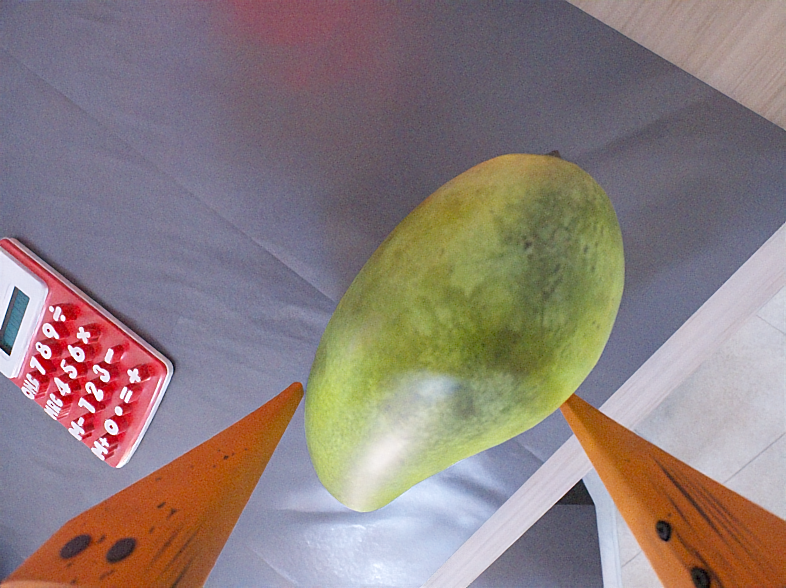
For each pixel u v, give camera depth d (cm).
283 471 17.4
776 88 11.1
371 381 9.6
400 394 9.3
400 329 8.9
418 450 10.1
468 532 15.5
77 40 16.7
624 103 12.0
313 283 15.6
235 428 10.1
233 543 18.8
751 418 83.2
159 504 7.3
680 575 6.2
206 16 15.1
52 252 18.9
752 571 5.6
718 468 86.3
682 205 12.0
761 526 6.3
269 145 15.2
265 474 17.7
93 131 17.2
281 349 16.5
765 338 80.4
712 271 12.1
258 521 18.2
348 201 14.7
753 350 81.3
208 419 18.0
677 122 11.7
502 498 14.9
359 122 14.2
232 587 19.2
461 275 8.2
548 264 7.8
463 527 15.5
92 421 19.1
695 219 12.0
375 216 14.5
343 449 11.1
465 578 15.9
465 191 8.8
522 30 12.4
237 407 17.5
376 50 13.6
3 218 19.4
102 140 17.2
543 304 7.9
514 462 14.6
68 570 6.0
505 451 14.6
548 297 7.9
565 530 64.9
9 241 19.0
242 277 16.4
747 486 85.4
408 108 13.7
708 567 5.8
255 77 14.9
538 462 14.4
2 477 22.6
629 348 13.0
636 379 13.2
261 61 14.8
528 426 10.1
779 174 11.3
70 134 17.6
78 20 16.6
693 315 12.4
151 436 19.1
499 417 9.2
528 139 12.8
